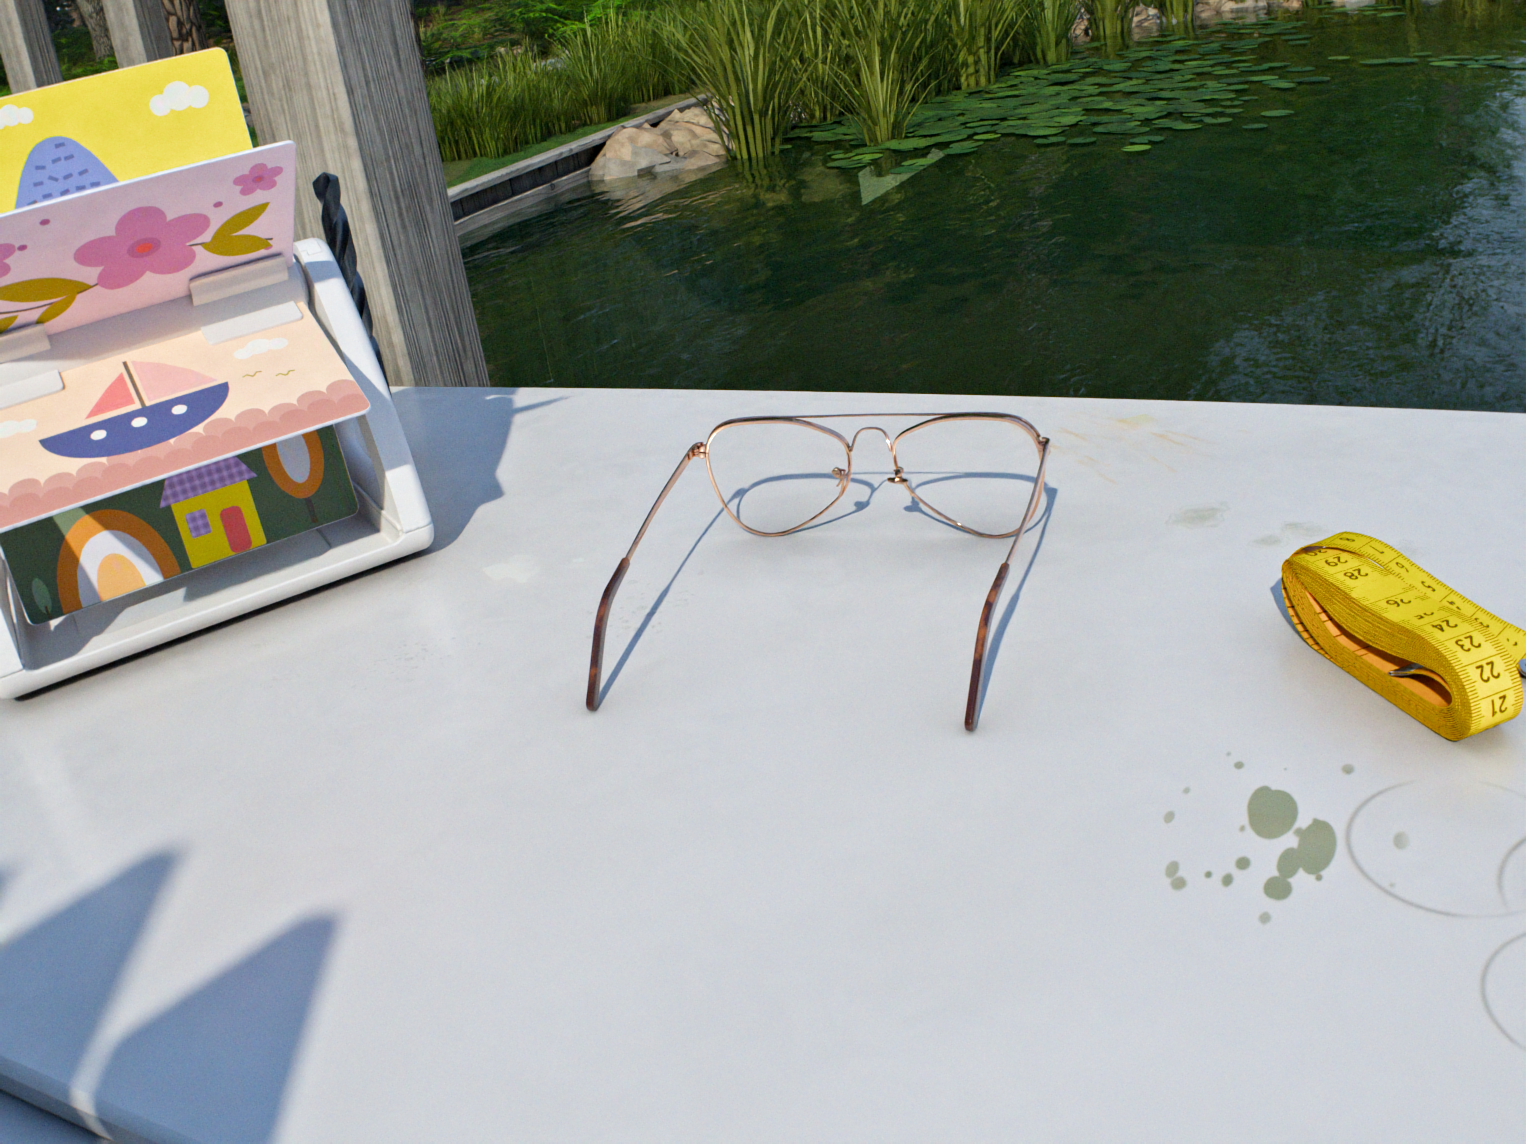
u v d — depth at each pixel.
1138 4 13.311
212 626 0.571
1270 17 12.391
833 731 0.438
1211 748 0.402
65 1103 0.330
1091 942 0.336
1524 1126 0.266
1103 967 0.328
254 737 0.482
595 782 0.429
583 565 0.576
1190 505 0.551
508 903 0.380
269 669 0.528
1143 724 0.418
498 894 0.385
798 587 0.532
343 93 0.867
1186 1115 0.284
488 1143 0.302
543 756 0.447
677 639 0.507
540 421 0.753
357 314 0.589
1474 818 0.355
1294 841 0.359
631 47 11.042
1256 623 0.462
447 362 0.980
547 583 0.565
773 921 0.360
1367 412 0.650
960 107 9.309
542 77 9.230
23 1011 0.359
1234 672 0.437
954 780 0.406
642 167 8.579
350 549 0.612
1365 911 0.331
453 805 0.428
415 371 0.951
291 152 0.513
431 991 0.351
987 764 0.411
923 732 0.431
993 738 0.422
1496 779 0.368
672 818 0.407
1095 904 0.349
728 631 0.507
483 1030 0.336
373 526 0.632
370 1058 0.331
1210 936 0.332
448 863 0.401
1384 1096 0.280
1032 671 0.454
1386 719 0.402
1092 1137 0.283
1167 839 0.368
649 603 0.536
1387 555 0.438
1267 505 0.541
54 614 0.568
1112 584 0.500
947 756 0.417
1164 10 13.013
